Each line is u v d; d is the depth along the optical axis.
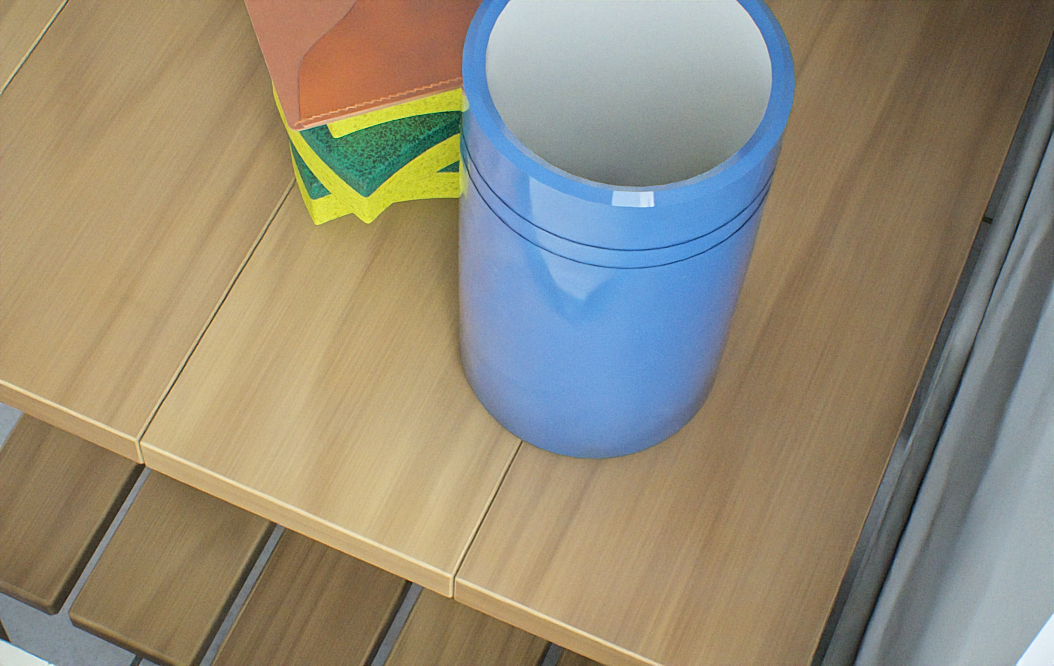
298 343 0.744
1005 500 0.621
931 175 0.794
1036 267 0.944
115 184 0.776
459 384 0.739
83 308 0.748
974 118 0.808
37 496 1.134
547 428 0.708
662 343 0.652
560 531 0.711
